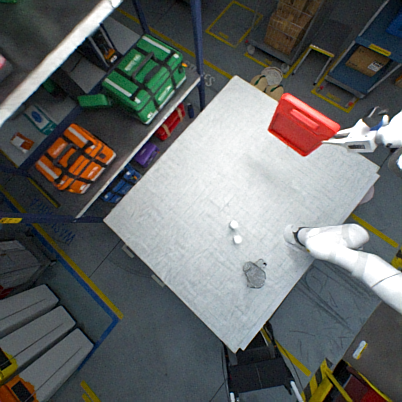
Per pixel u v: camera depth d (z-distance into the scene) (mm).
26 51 493
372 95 1938
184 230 1062
